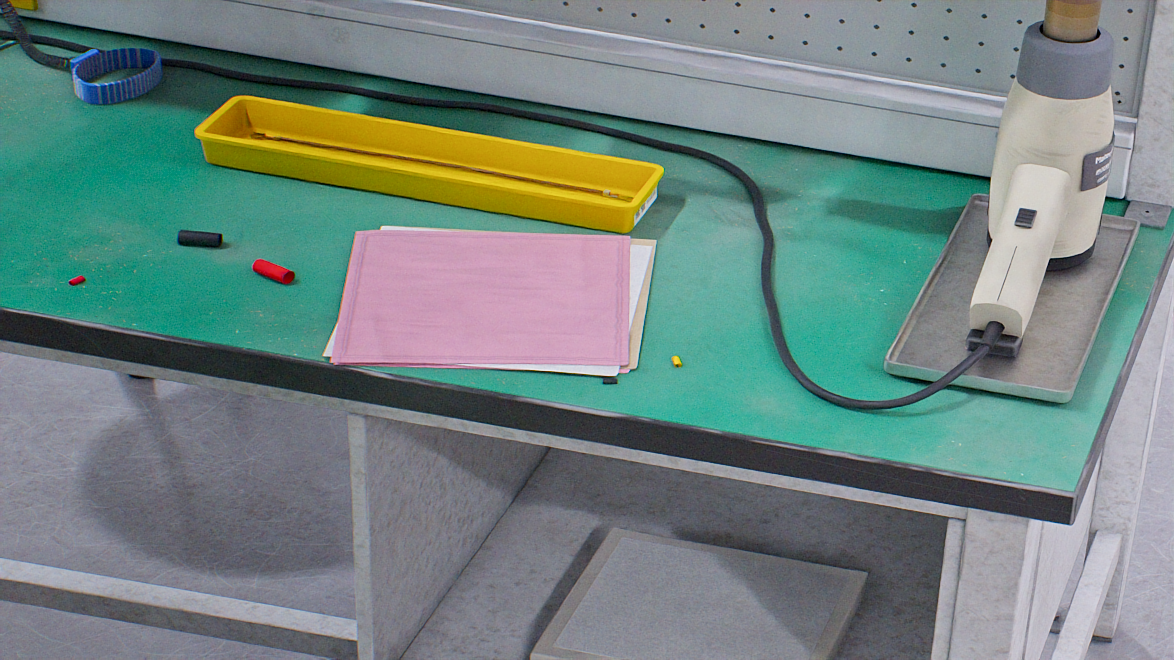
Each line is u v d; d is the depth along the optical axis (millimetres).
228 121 1941
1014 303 1765
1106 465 2616
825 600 2032
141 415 2934
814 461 1690
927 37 1970
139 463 2858
